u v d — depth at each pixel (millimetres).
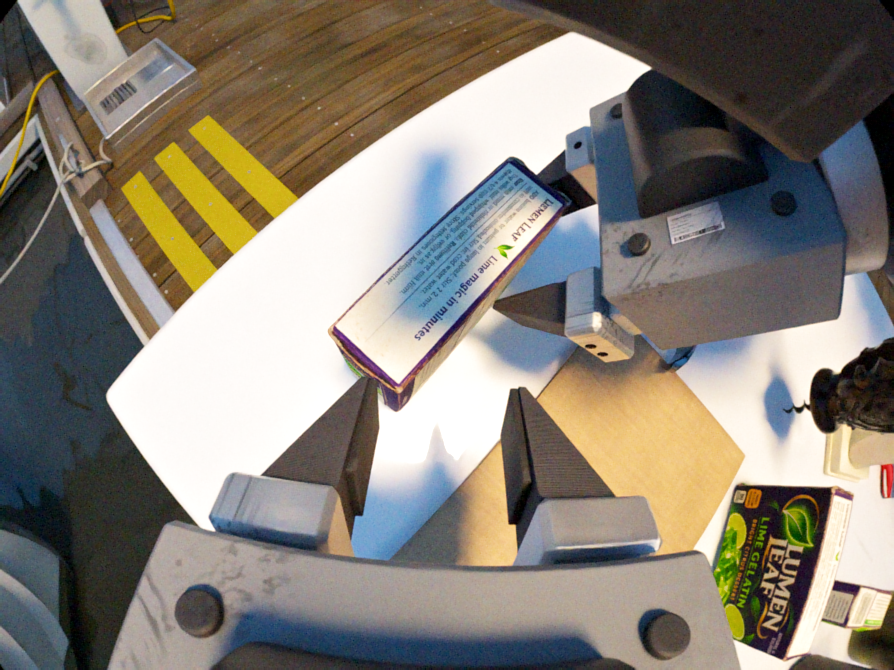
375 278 187
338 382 174
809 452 204
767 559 141
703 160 69
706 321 98
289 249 185
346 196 195
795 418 208
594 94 242
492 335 189
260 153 850
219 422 162
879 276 1204
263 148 854
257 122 871
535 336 192
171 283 750
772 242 65
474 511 165
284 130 874
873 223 53
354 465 73
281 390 170
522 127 223
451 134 214
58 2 437
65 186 757
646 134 82
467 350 186
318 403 171
